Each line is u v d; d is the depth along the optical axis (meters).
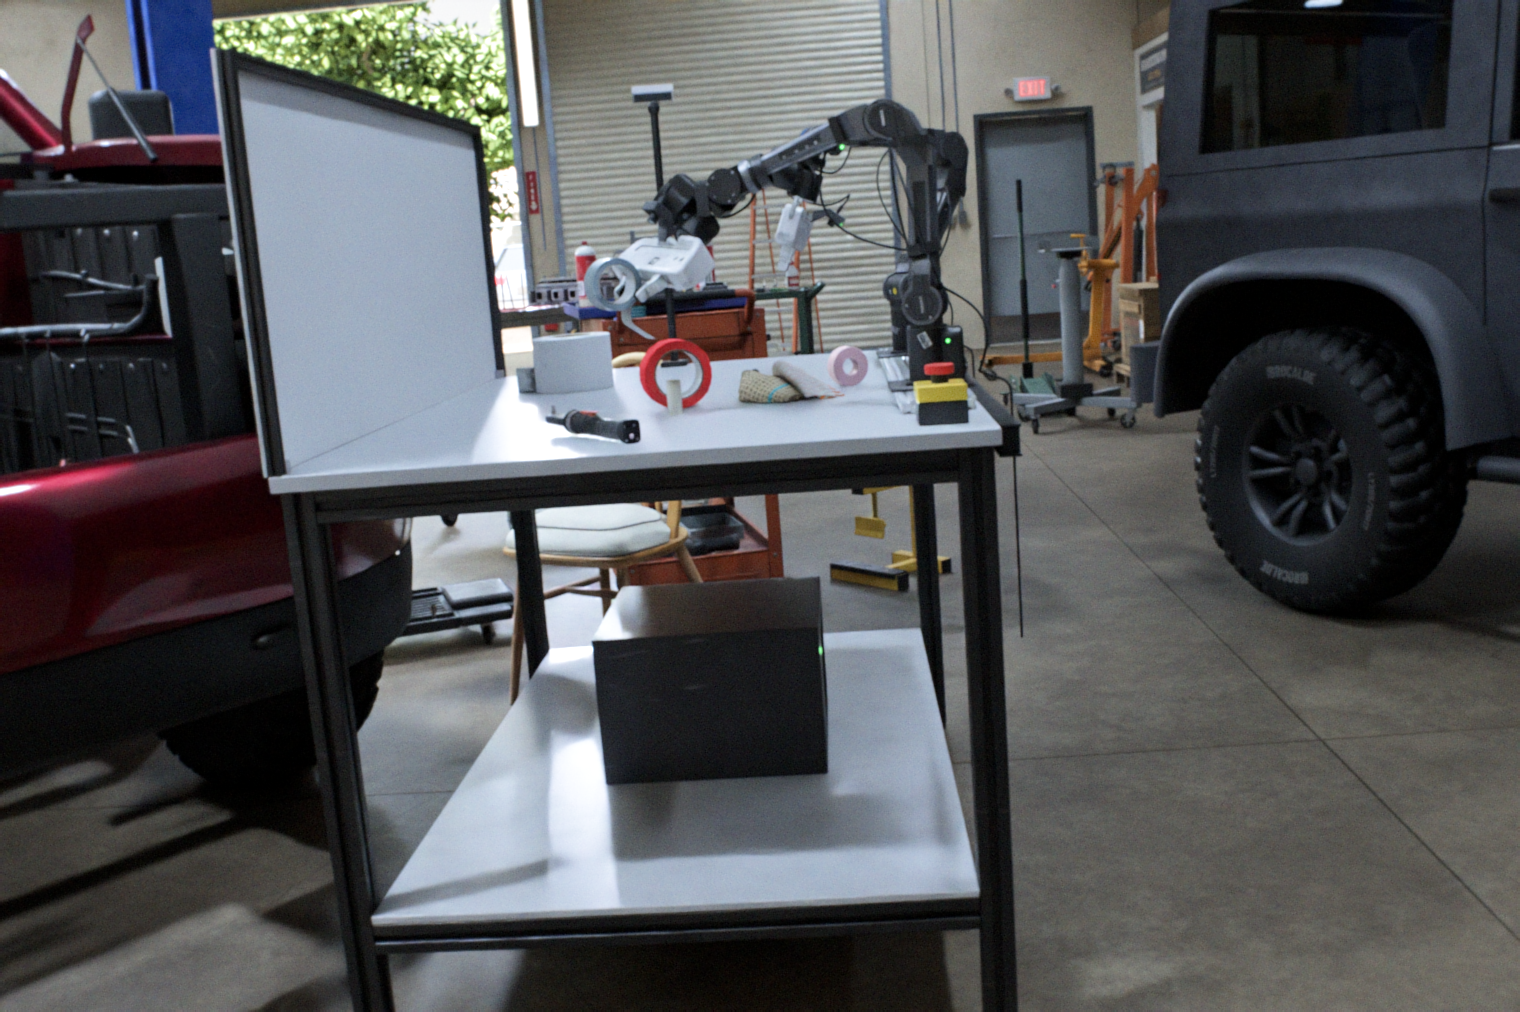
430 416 2.576
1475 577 4.298
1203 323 4.407
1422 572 3.866
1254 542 4.169
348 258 2.332
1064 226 13.513
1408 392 3.749
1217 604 4.235
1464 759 2.925
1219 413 4.213
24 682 2.076
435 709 3.802
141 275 3.015
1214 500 4.281
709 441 1.969
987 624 1.955
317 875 2.797
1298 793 2.830
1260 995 2.110
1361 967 2.161
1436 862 2.482
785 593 2.698
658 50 13.190
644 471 1.930
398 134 2.649
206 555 2.255
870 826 2.259
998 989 2.048
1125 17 13.033
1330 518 3.952
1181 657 3.760
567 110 13.314
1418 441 3.700
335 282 2.263
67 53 13.452
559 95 13.294
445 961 2.413
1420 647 3.677
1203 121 4.342
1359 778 2.882
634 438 2.005
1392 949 2.205
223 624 2.320
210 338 2.435
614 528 3.530
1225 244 4.265
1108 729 3.276
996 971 2.043
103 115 3.746
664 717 2.491
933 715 2.753
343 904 2.063
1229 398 4.169
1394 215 3.709
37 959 2.508
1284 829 2.671
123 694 2.205
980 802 1.989
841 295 13.515
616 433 2.011
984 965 2.031
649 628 2.522
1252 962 2.206
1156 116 13.175
